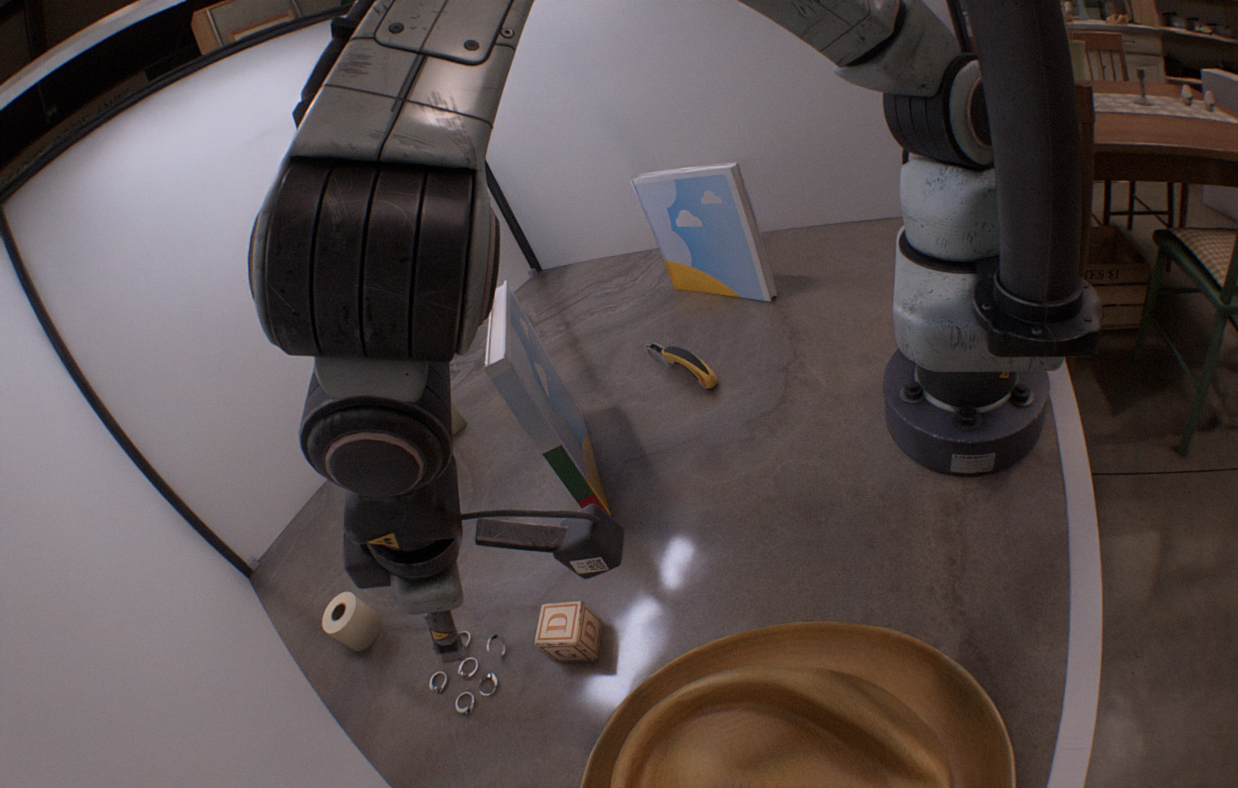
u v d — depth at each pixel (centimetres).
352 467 12.0
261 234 8.0
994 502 31.9
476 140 10.5
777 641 31.3
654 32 74.6
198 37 130.3
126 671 12.9
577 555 20.2
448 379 15.3
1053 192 16.5
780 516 41.3
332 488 79.2
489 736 32.7
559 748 30.3
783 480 44.4
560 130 98.0
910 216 30.9
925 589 29.7
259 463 71.4
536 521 53.1
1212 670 29.5
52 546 13.4
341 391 11.2
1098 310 18.9
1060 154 15.2
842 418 47.3
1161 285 107.5
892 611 29.7
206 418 63.3
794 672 20.2
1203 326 84.4
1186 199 93.1
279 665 39.3
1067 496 28.5
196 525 58.6
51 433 23.0
